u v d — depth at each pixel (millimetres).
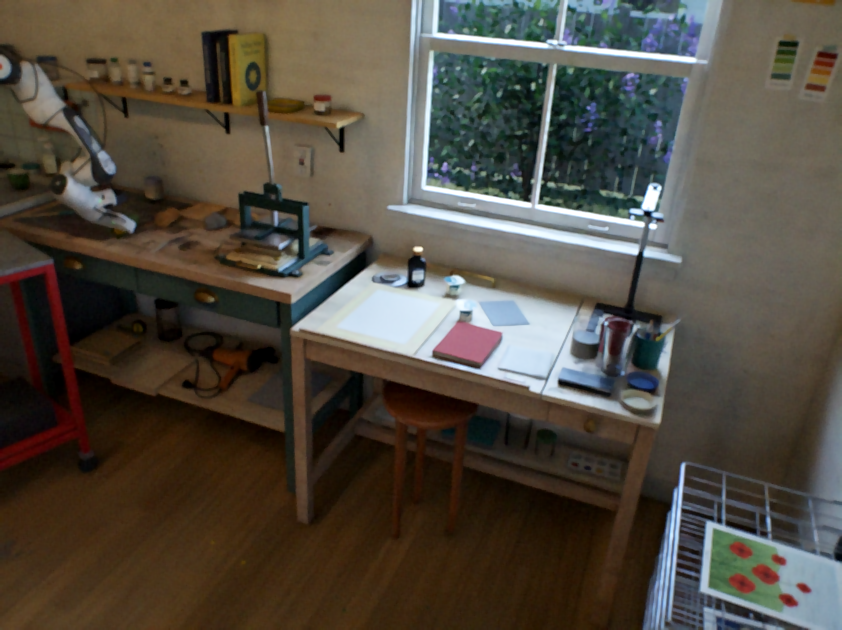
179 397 2738
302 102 2541
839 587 1329
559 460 2590
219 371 2913
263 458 2798
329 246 2576
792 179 2086
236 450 2833
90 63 2705
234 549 2365
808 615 1266
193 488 2620
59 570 2246
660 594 1480
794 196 2102
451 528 2465
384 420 2753
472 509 2603
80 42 2864
